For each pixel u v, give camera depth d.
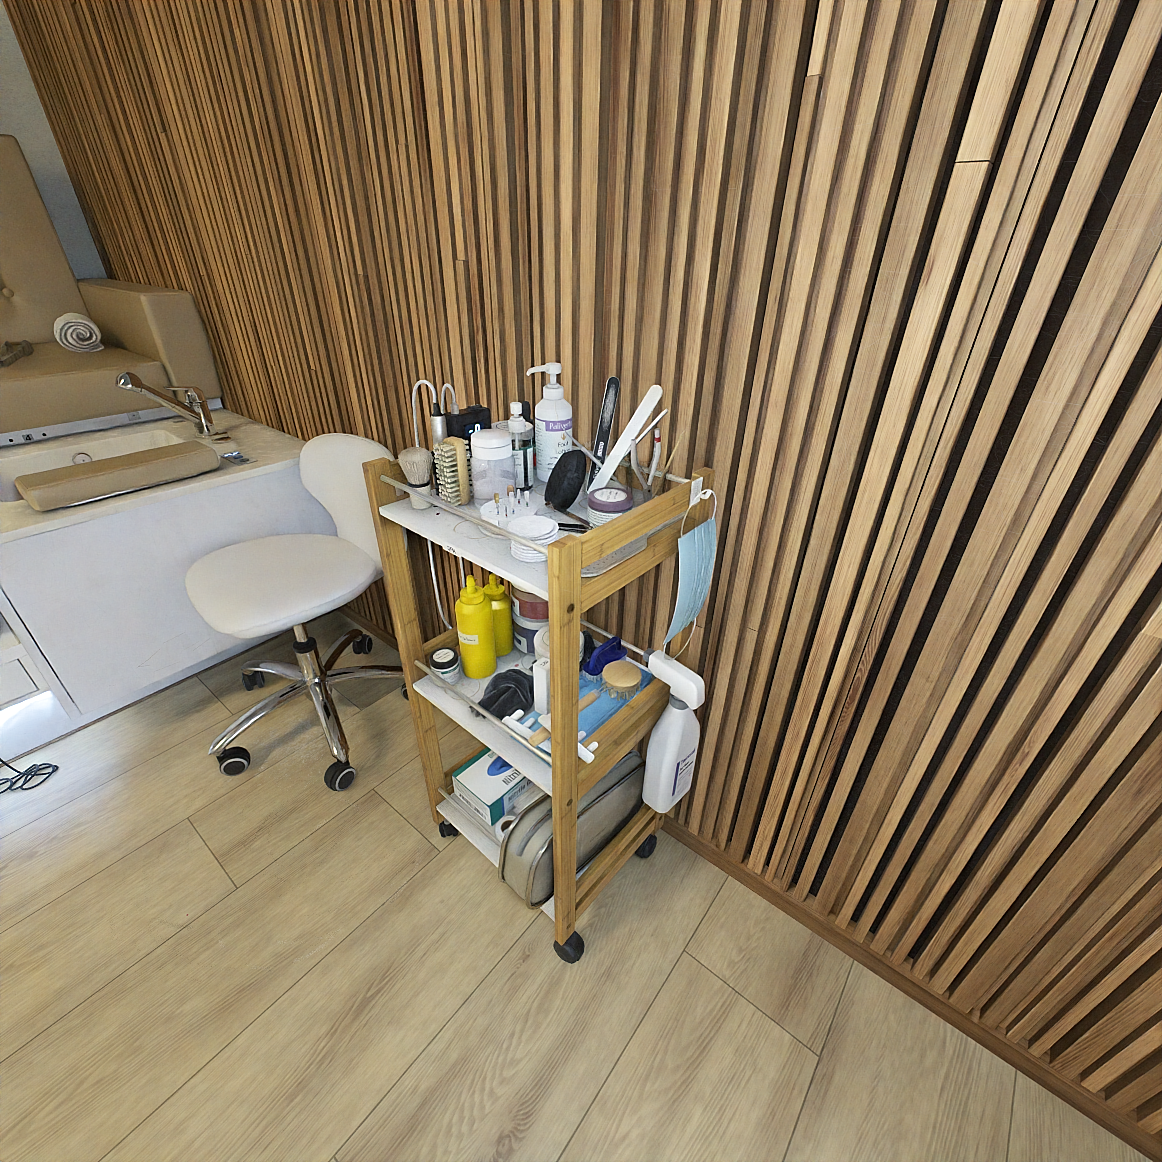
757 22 0.568
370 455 1.280
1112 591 0.583
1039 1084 0.861
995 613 0.647
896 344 0.625
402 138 0.920
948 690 0.717
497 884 1.115
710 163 0.645
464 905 1.079
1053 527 0.602
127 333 1.740
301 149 1.093
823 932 1.030
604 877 1.005
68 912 1.055
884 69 0.523
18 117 1.775
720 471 0.795
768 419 0.718
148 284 1.838
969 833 0.777
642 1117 0.822
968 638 0.692
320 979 0.967
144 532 1.246
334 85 0.975
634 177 0.704
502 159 0.814
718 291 0.699
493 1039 0.899
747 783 1.010
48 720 1.388
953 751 0.742
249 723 1.313
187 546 1.324
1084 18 0.448
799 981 0.977
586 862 0.992
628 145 0.700
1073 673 0.620
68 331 1.672
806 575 0.773
